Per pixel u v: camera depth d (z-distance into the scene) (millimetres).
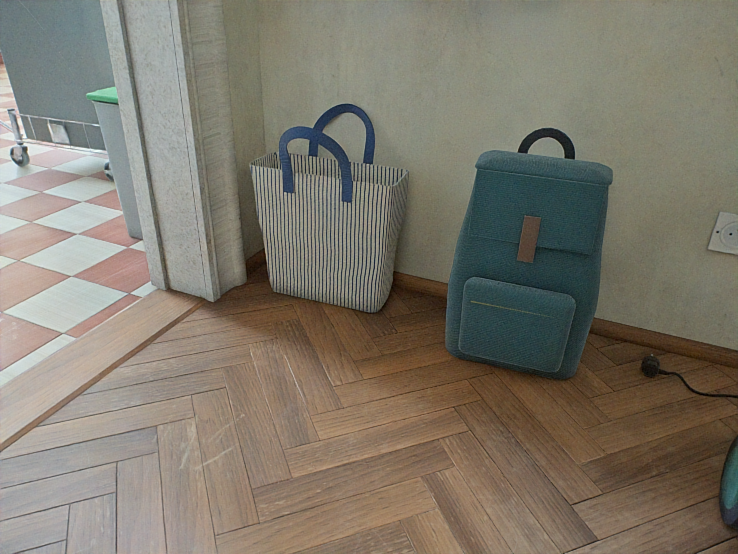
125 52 1192
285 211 1347
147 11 1141
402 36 1255
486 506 916
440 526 881
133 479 942
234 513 890
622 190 1209
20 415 1057
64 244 1695
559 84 1169
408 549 844
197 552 830
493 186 1063
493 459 1004
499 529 879
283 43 1377
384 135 1374
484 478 966
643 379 1215
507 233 1087
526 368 1208
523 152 1157
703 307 1246
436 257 1463
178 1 1108
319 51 1348
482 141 1284
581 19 1103
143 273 1555
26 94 2119
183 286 1454
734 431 1101
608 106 1150
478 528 880
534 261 1097
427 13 1213
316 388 1157
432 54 1246
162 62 1179
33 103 2127
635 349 1311
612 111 1151
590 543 876
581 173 1028
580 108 1173
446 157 1335
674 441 1056
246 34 1351
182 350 1256
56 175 2220
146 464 971
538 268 1101
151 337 1288
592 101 1158
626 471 989
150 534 853
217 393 1135
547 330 1099
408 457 1003
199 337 1301
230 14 1284
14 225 1803
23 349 1241
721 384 1208
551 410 1121
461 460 1000
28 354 1228
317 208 1313
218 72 1252
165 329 1320
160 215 1376
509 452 1020
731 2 1000
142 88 1230
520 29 1154
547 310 1079
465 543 856
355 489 938
